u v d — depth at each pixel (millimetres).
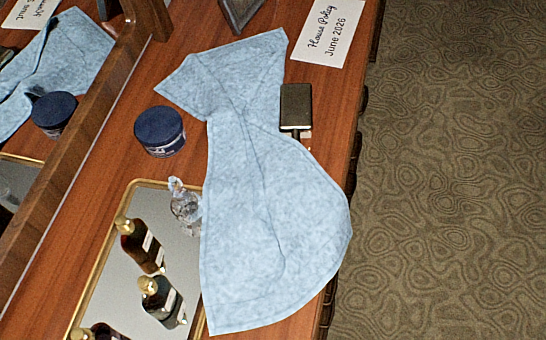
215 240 745
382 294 1484
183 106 916
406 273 1514
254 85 912
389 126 1831
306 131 831
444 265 1519
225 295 700
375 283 1505
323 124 871
